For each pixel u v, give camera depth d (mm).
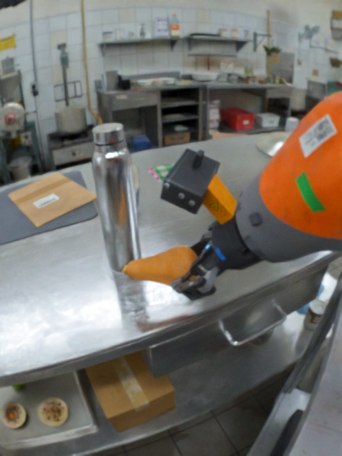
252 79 3125
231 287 545
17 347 424
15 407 759
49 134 2974
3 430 698
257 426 977
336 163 192
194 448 919
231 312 539
